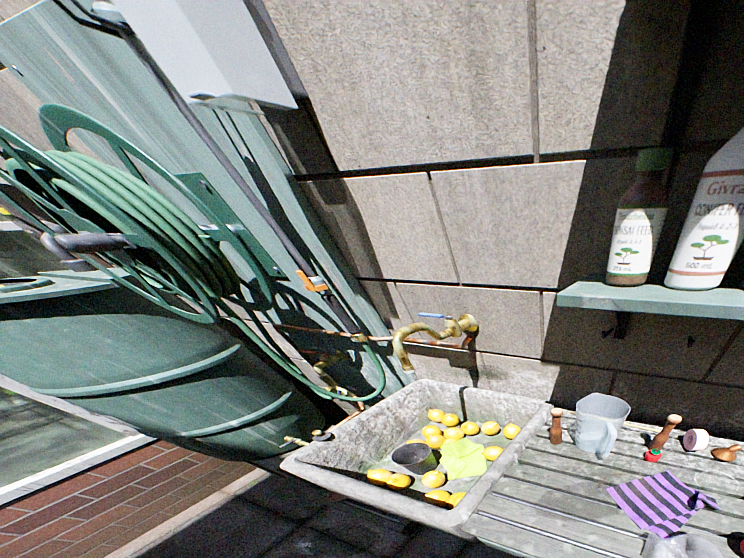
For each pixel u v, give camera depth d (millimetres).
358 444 741
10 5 420
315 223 547
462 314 638
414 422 905
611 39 276
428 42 315
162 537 1296
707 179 274
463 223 472
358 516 1258
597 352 612
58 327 662
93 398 785
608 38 276
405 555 1203
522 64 307
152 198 469
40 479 1013
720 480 557
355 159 442
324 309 770
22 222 771
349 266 634
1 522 979
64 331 670
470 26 297
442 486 750
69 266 782
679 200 359
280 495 1475
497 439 897
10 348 651
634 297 340
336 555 1209
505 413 859
